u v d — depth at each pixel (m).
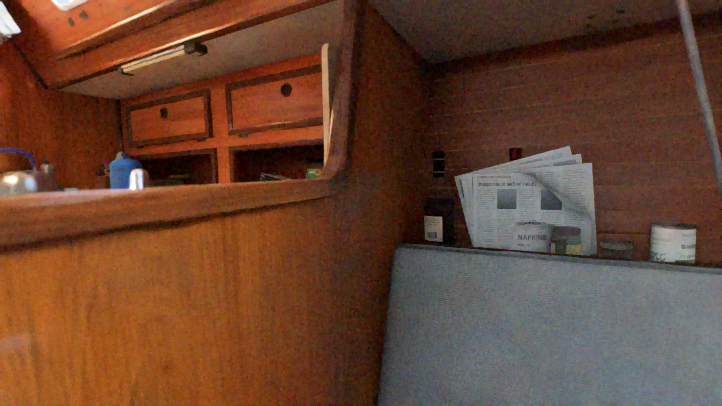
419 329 0.764
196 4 0.754
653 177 0.854
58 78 1.246
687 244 0.690
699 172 0.809
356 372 0.705
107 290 0.287
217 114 1.250
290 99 1.075
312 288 0.561
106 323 0.286
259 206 0.434
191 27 0.886
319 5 0.748
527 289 0.671
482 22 0.862
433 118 1.165
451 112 1.134
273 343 0.476
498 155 1.052
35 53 1.211
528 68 1.018
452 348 0.720
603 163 0.912
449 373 0.711
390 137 0.865
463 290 0.734
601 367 0.588
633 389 0.558
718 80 0.798
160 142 1.390
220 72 1.205
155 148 1.440
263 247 0.457
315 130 1.057
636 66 0.883
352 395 0.690
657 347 0.554
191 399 0.359
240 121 1.182
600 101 0.921
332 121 0.656
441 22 0.856
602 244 0.789
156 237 0.325
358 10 0.681
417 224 1.075
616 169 0.896
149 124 1.425
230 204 0.391
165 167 1.751
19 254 0.235
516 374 0.651
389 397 0.767
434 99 1.165
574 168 0.848
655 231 0.727
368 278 0.754
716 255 0.785
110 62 1.085
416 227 1.066
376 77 0.784
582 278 0.632
